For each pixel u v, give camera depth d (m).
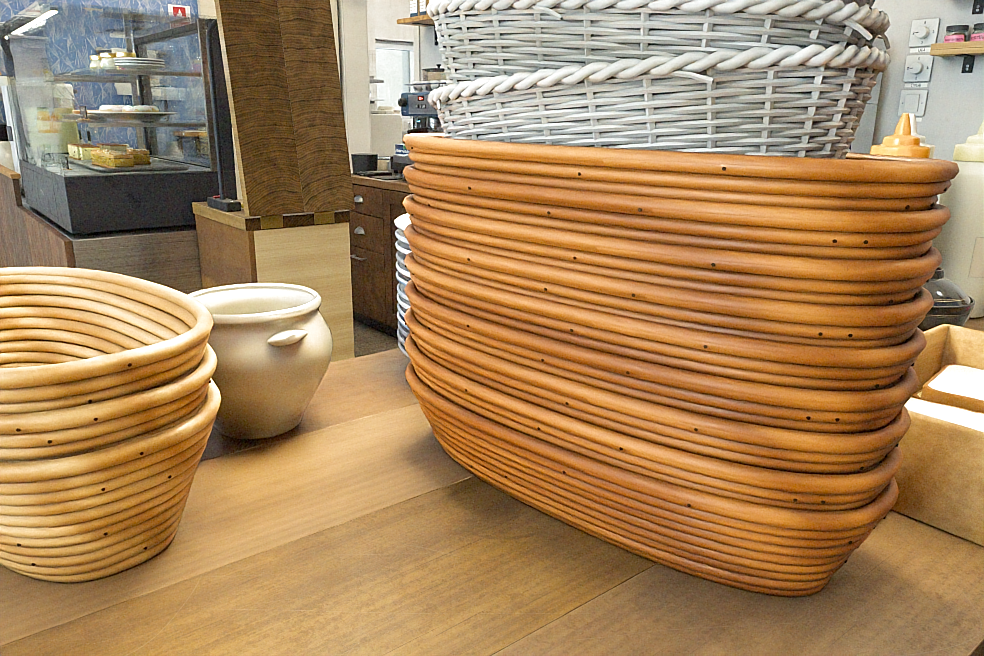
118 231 2.199
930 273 0.371
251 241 1.913
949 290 0.820
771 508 0.386
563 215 0.419
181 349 0.410
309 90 1.942
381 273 4.117
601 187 0.401
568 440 0.448
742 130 0.369
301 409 0.627
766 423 0.380
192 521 0.495
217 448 0.603
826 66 0.353
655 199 0.376
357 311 4.463
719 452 0.393
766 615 0.409
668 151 0.370
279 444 0.612
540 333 0.451
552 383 0.441
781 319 0.358
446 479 0.557
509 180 0.445
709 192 0.366
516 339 0.454
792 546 0.393
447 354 0.517
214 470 0.566
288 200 1.922
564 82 0.401
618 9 0.376
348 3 5.198
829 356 0.357
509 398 0.472
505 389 0.480
